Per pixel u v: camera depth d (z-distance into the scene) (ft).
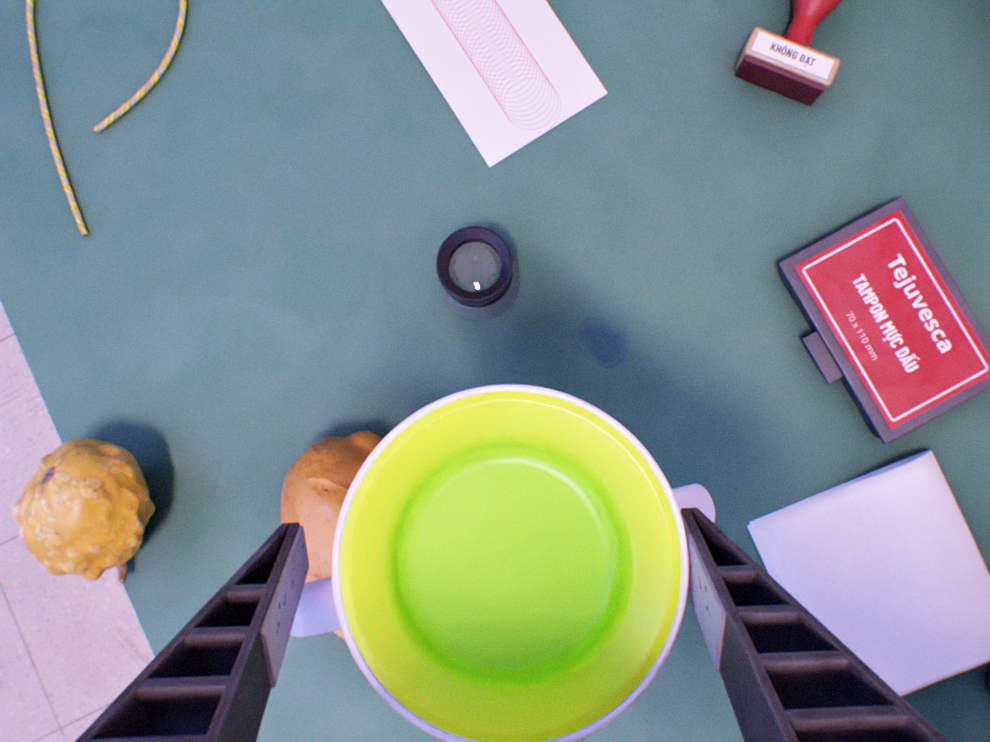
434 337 1.438
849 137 1.437
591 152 1.455
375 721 1.383
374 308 1.447
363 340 1.443
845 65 1.449
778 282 1.420
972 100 1.434
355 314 1.448
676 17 1.471
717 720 1.359
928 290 1.362
